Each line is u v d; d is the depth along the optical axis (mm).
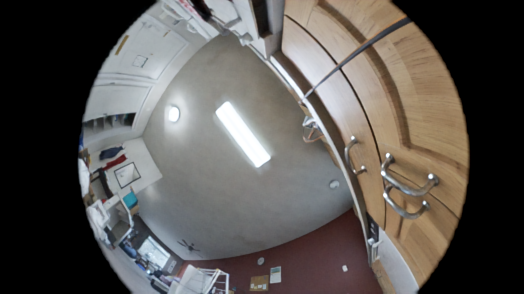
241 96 1692
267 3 80
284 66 275
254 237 2636
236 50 1421
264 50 238
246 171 2070
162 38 492
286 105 1731
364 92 120
